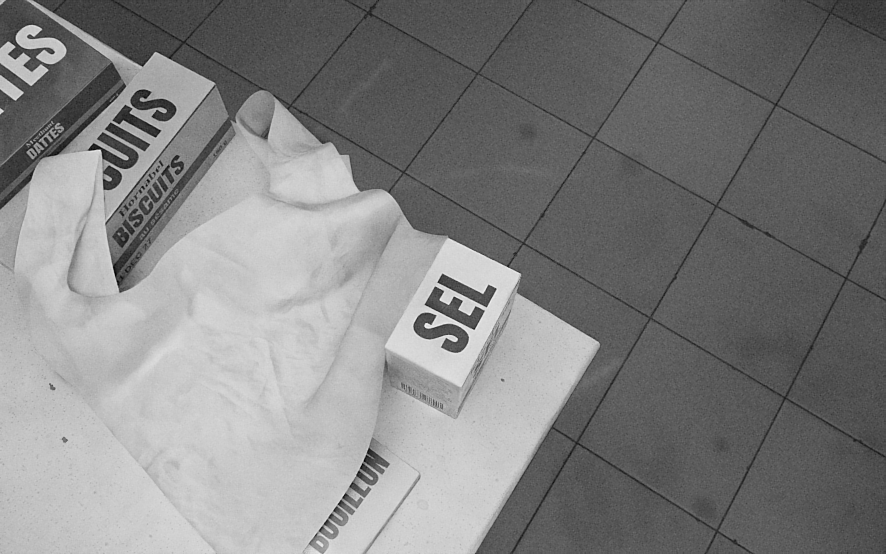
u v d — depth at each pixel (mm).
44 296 567
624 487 1344
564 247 1486
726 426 1381
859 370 1419
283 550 567
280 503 576
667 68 1621
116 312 586
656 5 1672
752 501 1340
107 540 589
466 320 540
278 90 1587
